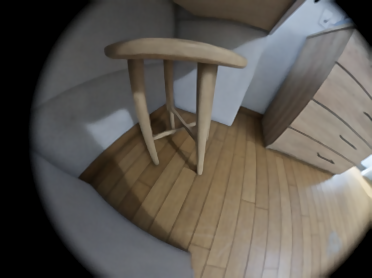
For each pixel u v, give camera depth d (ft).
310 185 1.504
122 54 0.237
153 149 1.052
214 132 2.071
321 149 1.440
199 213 1.004
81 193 0.491
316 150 1.504
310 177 1.656
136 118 1.500
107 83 0.810
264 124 2.518
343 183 1.645
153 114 1.870
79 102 0.577
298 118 1.285
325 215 1.034
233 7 0.577
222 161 1.597
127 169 1.150
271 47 1.595
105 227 0.382
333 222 0.910
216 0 0.505
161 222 0.844
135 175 1.130
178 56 0.278
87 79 0.516
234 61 0.378
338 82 0.704
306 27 1.002
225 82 1.667
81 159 0.720
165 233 0.774
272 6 0.387
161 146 1.559
